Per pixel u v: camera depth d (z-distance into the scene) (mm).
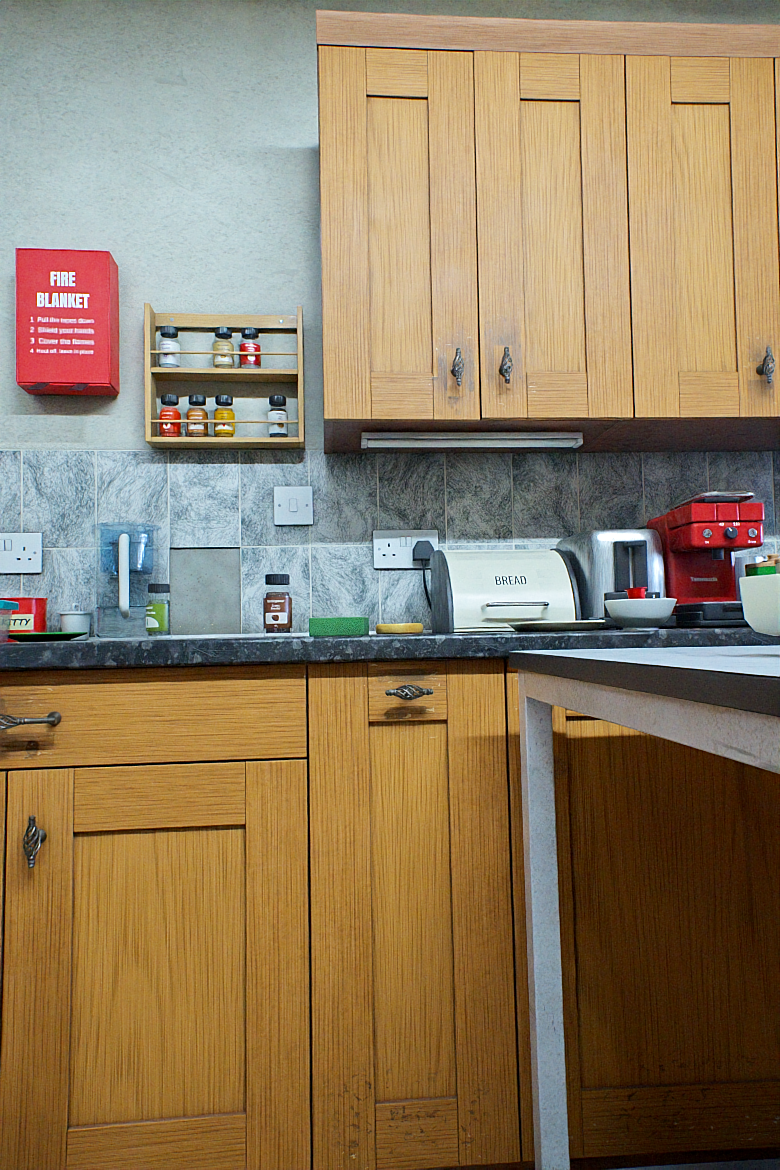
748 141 1617
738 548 1496
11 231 1794
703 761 1249
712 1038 1224
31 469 1758
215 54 1855
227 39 1860
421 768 1213
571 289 1577
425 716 1211
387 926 1195
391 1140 1171
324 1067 1169
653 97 1606
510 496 1842
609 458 1867
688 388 1577
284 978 1172
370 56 1564
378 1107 1172
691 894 1235
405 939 1196
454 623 1481
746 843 1247
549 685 962
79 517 1761
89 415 1783
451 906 1204
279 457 1805
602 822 1230
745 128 1618
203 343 1814
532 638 1207
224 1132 1153
